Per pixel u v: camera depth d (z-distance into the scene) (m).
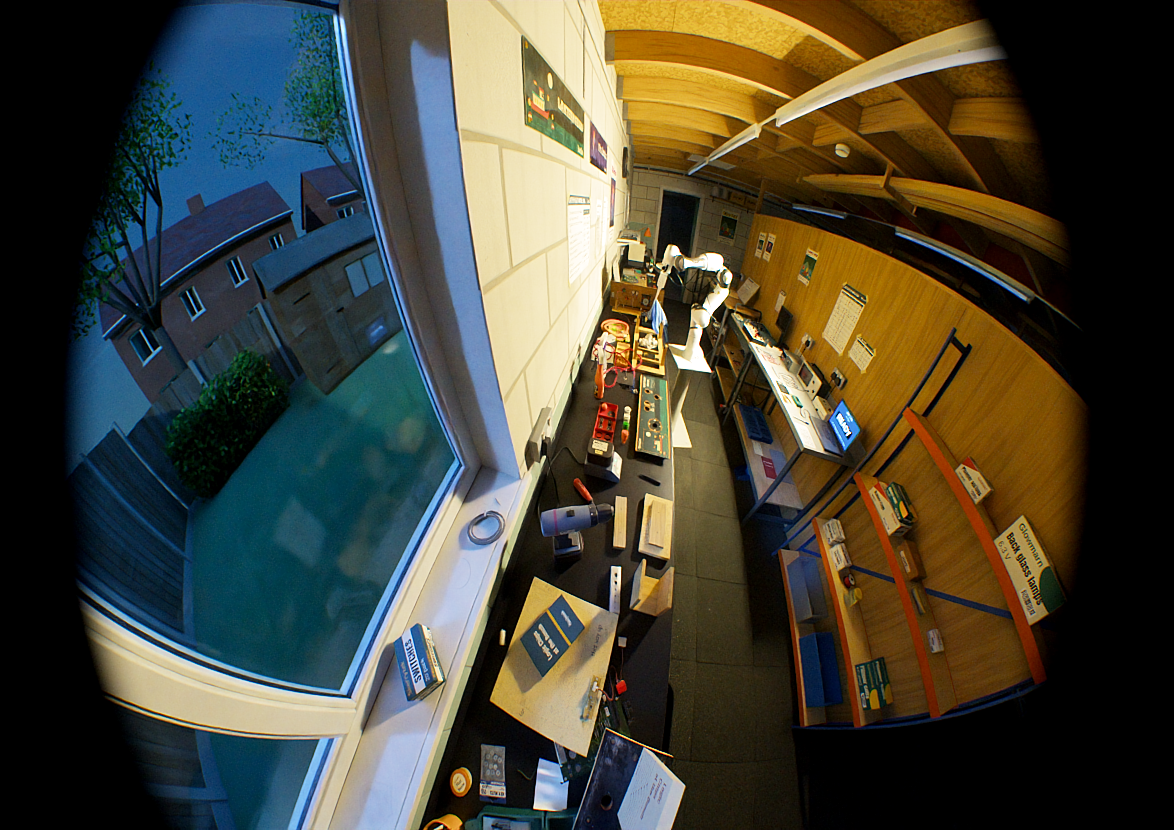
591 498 0.864
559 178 0.606
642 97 1.125
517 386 0.606
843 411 0.979
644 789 0.268
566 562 0.735
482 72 0.219
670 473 0.951
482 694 0.477
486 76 0.229
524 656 0.529
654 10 0.484
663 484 0.919
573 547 0.706
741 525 1.681
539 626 0.564
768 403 2.160
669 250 1.448
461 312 0.424
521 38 0.256
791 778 0.549
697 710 0.948
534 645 0.532
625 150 1.902
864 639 0.572
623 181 2.302
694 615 1.307
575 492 0.904
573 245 0.869
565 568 0.722
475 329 0.440
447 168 0.263
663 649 0.556
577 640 0.560
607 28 0.640
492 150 0.307
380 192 0.254
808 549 1.252
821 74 0.375
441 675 0.368
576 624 0.569
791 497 1.473
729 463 2.100
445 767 0.330
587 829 0.264
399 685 0.343
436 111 0.210
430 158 0.255
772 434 1.928
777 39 0.366
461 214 0.306
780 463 1.693
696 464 2.109
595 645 0.551
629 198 3.520
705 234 3.980
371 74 0.149
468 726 0.419
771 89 0.570
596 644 0.553
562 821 0.295
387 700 0.316
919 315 0.456
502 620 0.612
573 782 0.356
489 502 0.671
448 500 0.602
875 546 0.679
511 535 0.679
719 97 0.949
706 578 1.454
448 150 0.246
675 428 2.395
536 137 0.424
